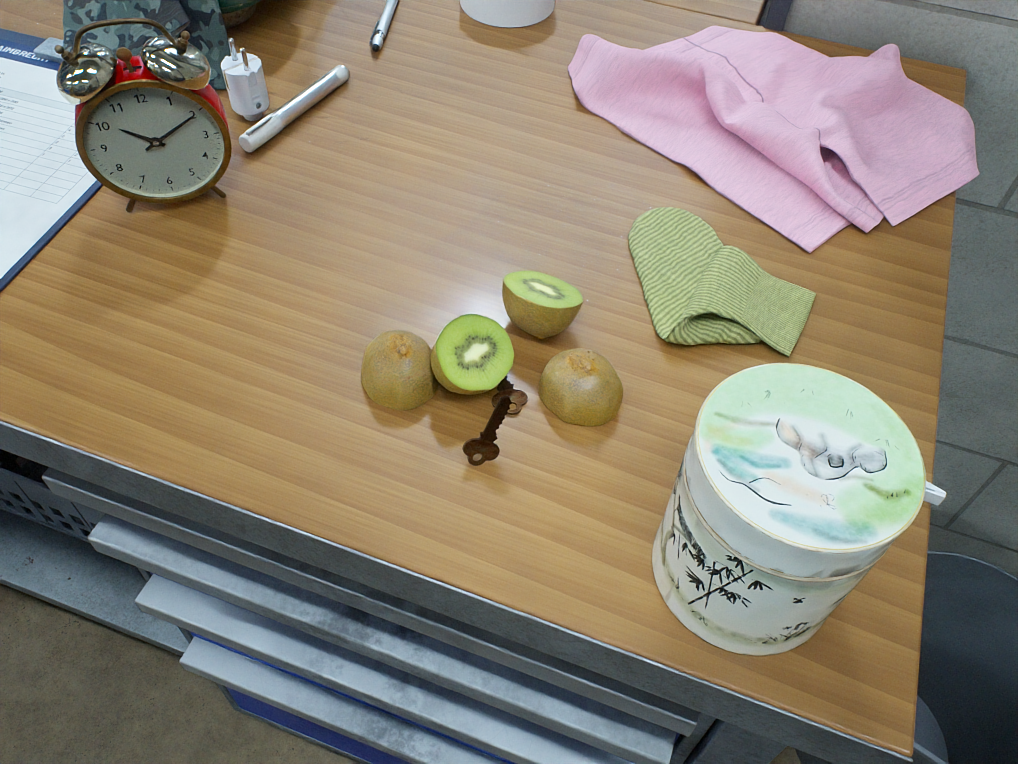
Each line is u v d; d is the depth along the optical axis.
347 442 0.562
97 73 0.590
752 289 0.644
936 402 0.600
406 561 0.511
